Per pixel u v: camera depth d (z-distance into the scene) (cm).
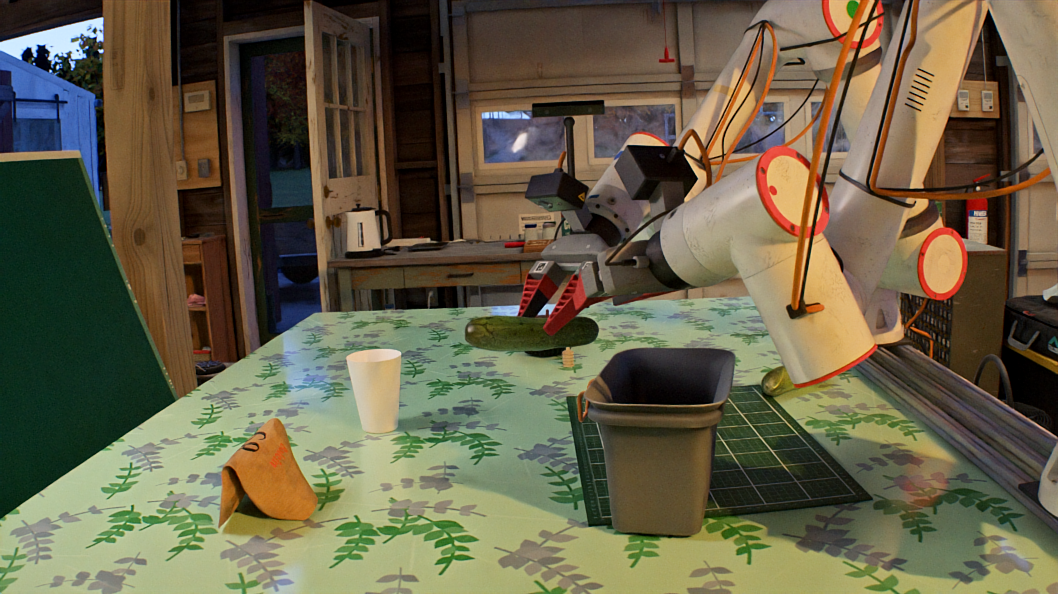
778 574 66.3
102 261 178.9
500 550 74.9
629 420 71.8
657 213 77.8
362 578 69.9
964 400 106.4
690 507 73.4
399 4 464.4
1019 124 424.4
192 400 129.0
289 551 75.2
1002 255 295.3
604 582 67.8
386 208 474.2
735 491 84.3
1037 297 308.6
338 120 410.8
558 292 471.0
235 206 482.9
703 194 69.4
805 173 64.9
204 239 457.4
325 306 392.8
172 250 203.8
